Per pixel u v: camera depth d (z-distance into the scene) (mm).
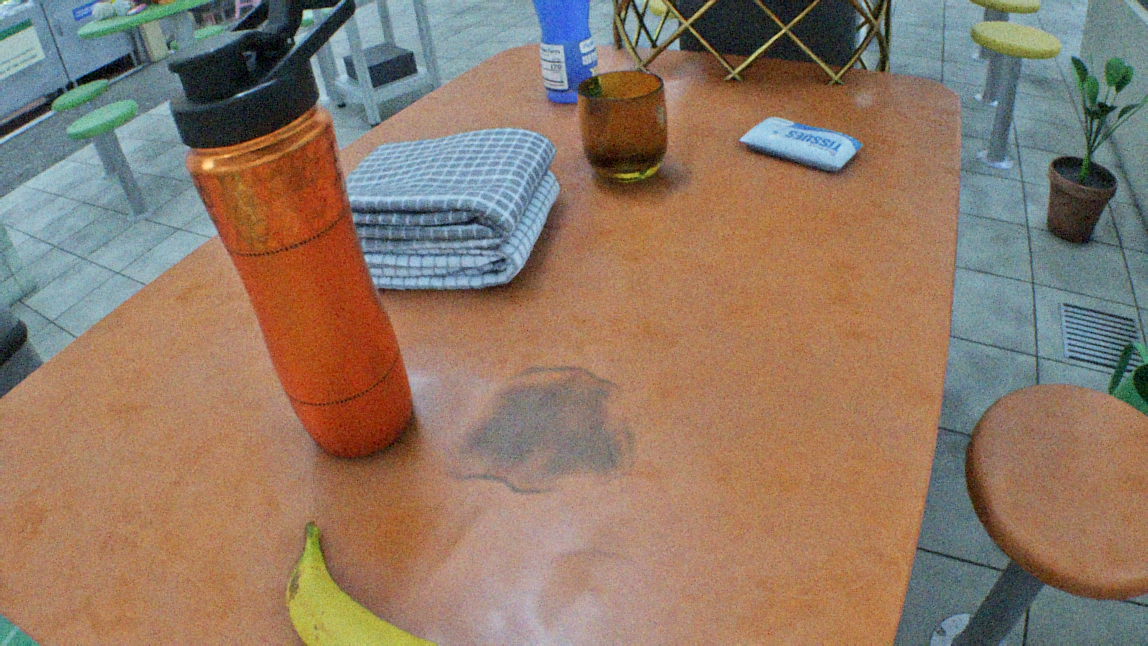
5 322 816
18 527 378
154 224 2520
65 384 499
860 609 278
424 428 415
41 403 483
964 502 1088
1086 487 598
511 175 521
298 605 297
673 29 3550
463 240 499
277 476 397
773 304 461
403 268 525
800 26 942
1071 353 1306
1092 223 1567
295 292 328
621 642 288
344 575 335
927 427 353
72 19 4655
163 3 2441
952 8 3549
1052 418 679
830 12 915
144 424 449
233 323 534
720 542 322
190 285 594
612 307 484
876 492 327
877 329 424
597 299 493
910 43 3058
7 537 372
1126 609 834
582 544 334
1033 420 684
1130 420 645
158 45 5195
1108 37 2162
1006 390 1271
